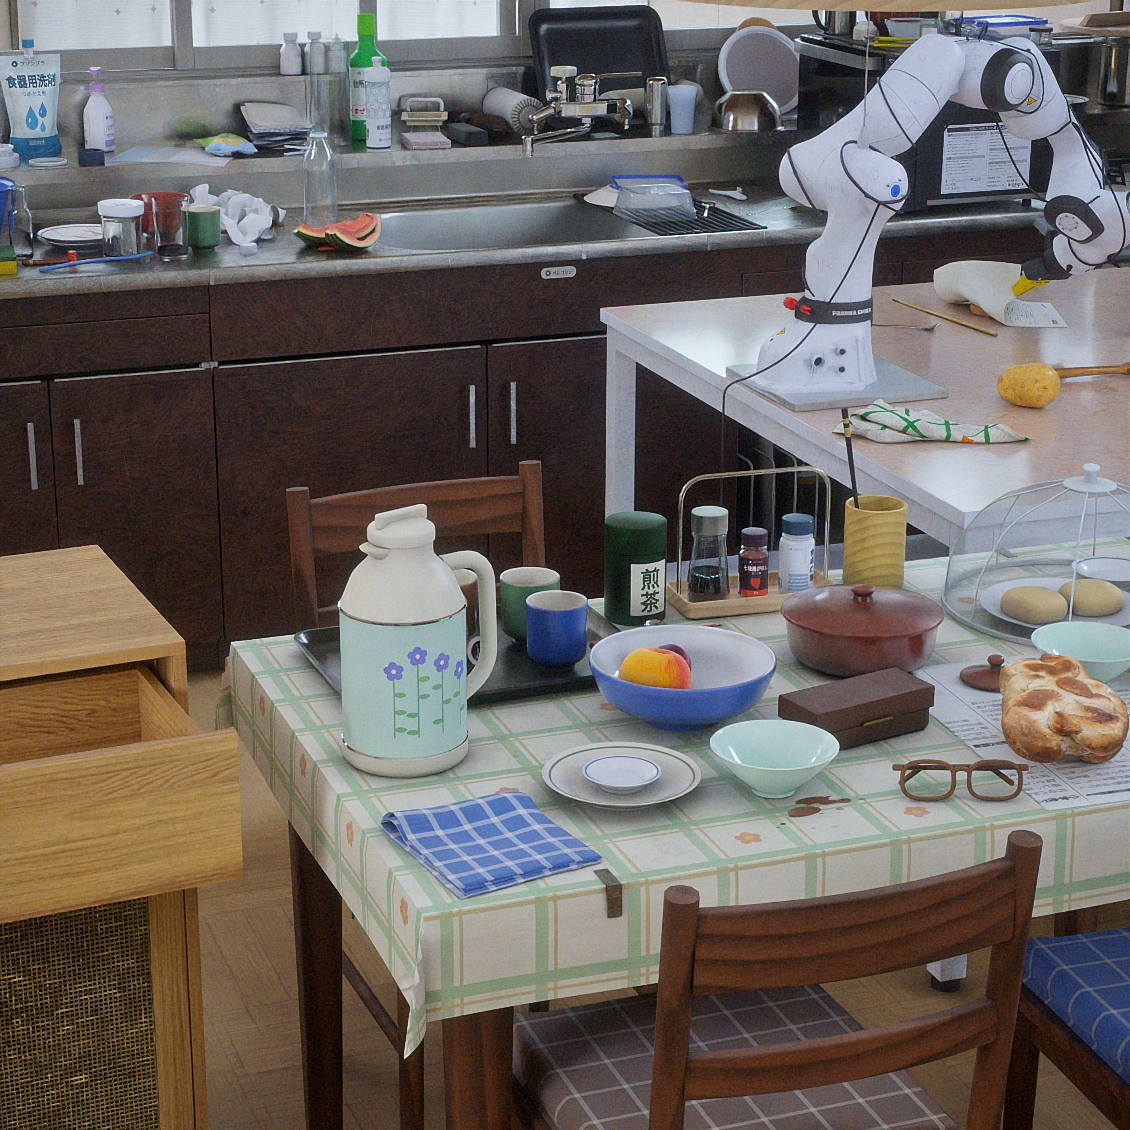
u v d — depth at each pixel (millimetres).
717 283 5044
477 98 5630
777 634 3021
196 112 5414
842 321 4016
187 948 2778
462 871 2356
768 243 5022
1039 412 3947
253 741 2914
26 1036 2731
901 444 3761
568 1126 2414
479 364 4914
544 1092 2476
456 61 5666
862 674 2849
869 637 2821
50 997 2904
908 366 4245
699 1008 2616
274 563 4888
